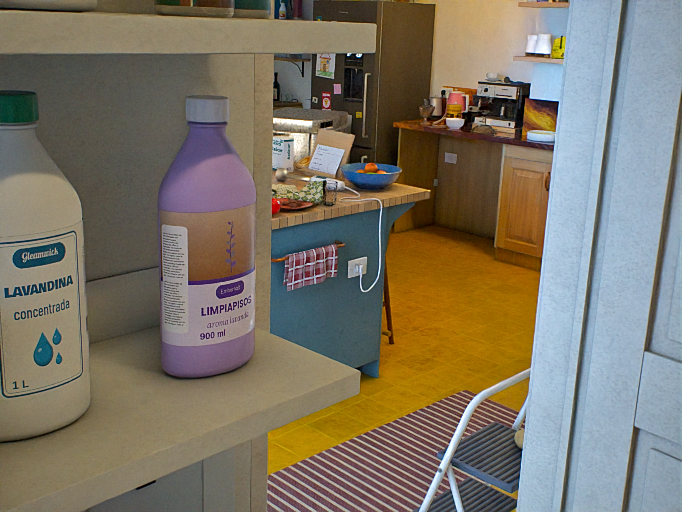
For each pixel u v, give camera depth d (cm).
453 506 260.2
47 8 59.9
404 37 659.8
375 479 317.9
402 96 673.2
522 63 637.8
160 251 75.4
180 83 87.6
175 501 98.7
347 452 336.8
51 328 65.0
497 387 233.9
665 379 161.1
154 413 71.3
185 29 59.0
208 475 101.7
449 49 682.2
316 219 351.4
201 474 100.8
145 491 95.1
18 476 61.2
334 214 358.7
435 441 348.3
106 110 82.1
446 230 702.3
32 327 63.9
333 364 82.7
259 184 98.4
